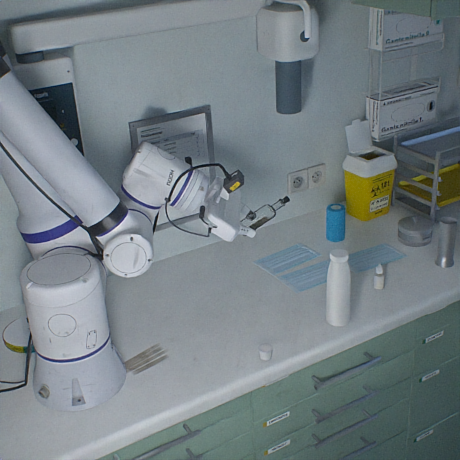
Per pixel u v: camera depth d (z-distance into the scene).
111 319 1.718
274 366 1.522
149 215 1.496
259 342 1.600
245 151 1.987
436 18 1.727
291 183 2.105
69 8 1.586
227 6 1.693
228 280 1.855
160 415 1.402
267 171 2.055
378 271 1.756
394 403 1.852
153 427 1.395
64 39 1.521
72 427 1.382
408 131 2.137
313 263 1.911
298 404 1.649
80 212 1.352
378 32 2.004
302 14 1.613
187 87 1.815
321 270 1.869
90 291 1.358
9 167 1.419
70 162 1.307
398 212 2.166
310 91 2.026
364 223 2.111
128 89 1.733
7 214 1.693
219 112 1.894
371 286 1.789
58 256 1.430
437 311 1.796
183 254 1.997
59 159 1.295
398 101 2.120
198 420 1.496
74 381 1.422
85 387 1.414
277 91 1.740
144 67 1.733
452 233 1.811
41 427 1.386
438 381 1.921
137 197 1.479
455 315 1.845
